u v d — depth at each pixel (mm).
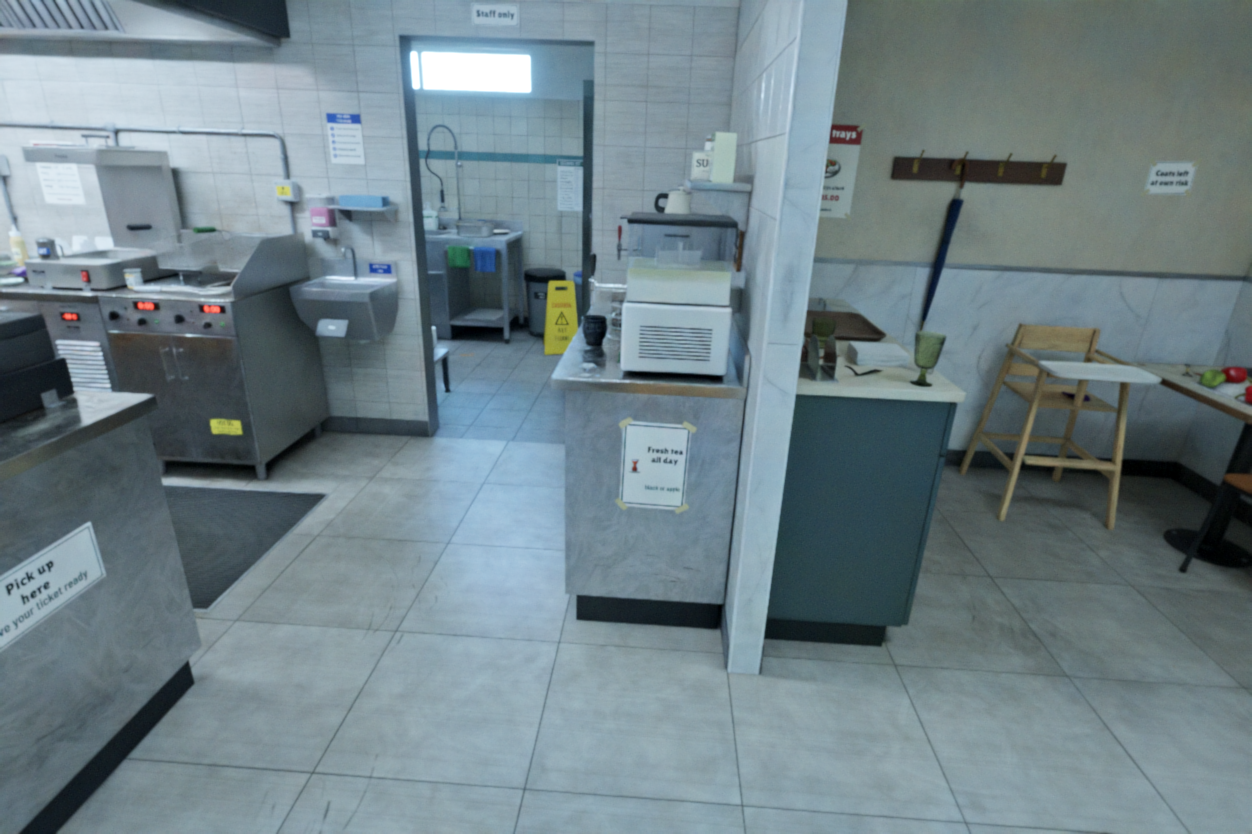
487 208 6054
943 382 2004
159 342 2947
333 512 2968
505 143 5847
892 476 2025
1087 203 3177
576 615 2319
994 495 3367
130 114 3277
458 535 2825
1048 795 1734
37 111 3296
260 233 3282
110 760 1685
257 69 3172
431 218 5961
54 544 1472
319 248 3461
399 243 3428
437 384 4694
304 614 2305
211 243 3238
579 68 5604
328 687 1994
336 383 3726
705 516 2150
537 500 3142
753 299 1973
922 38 2973
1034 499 3341
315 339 3585
